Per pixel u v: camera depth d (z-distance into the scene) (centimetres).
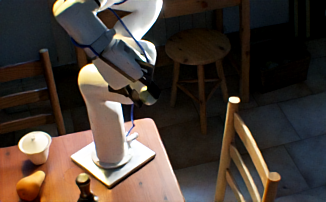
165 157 170.4
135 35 162.5
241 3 273.4
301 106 304.3
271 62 325.0
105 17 261.4
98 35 128.4
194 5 268.6
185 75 336.1
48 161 173.0
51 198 160.3
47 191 162.6
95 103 154.6
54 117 212.9
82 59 270.4
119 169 165.9
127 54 131.2
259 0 346.9
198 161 277.1
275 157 274.6
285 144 281.4
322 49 347.5
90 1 128.9
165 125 301.1
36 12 317.0
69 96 328.8
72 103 323.2
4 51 326.2
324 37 358.7
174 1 264.9
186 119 303.6
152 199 157.2
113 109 157.4
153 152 170.6
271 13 354.5
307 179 260.7
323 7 348.4
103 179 163.1
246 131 162.2
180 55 270.1
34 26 321.8
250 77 322.3
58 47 320.0
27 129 307.6
